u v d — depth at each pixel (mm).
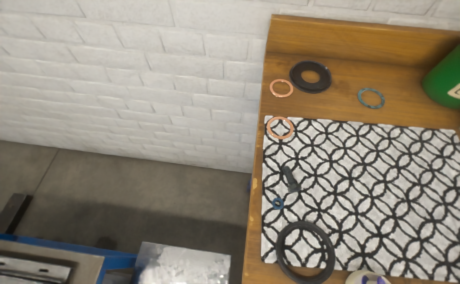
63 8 520
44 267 530
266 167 372
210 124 887
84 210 1208
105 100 837
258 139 402
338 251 313
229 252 1117
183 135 1007
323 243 317
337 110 435
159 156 1272
